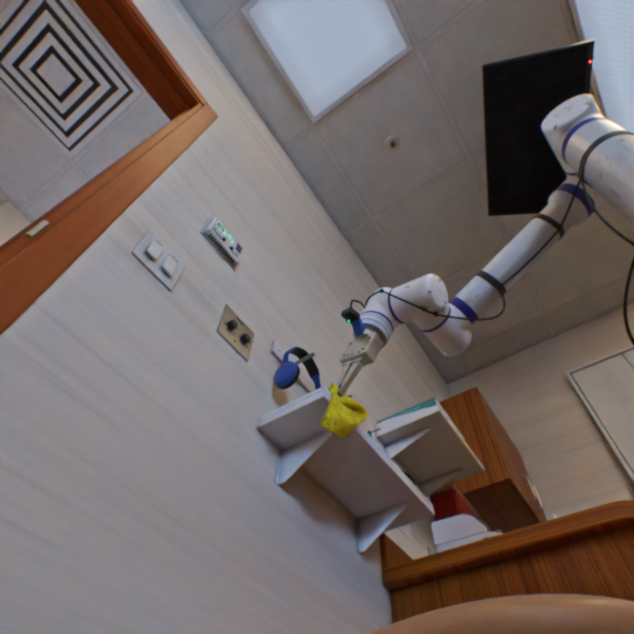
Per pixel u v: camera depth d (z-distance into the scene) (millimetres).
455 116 2297
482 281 1194
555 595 447
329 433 1018
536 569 1036
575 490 2321
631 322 2809
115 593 591
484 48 2123
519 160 2186
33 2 2074
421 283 1127
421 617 479
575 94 1935
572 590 970
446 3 2028
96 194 920
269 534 902
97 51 2182
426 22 2071
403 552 1346
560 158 1158
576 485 2335
